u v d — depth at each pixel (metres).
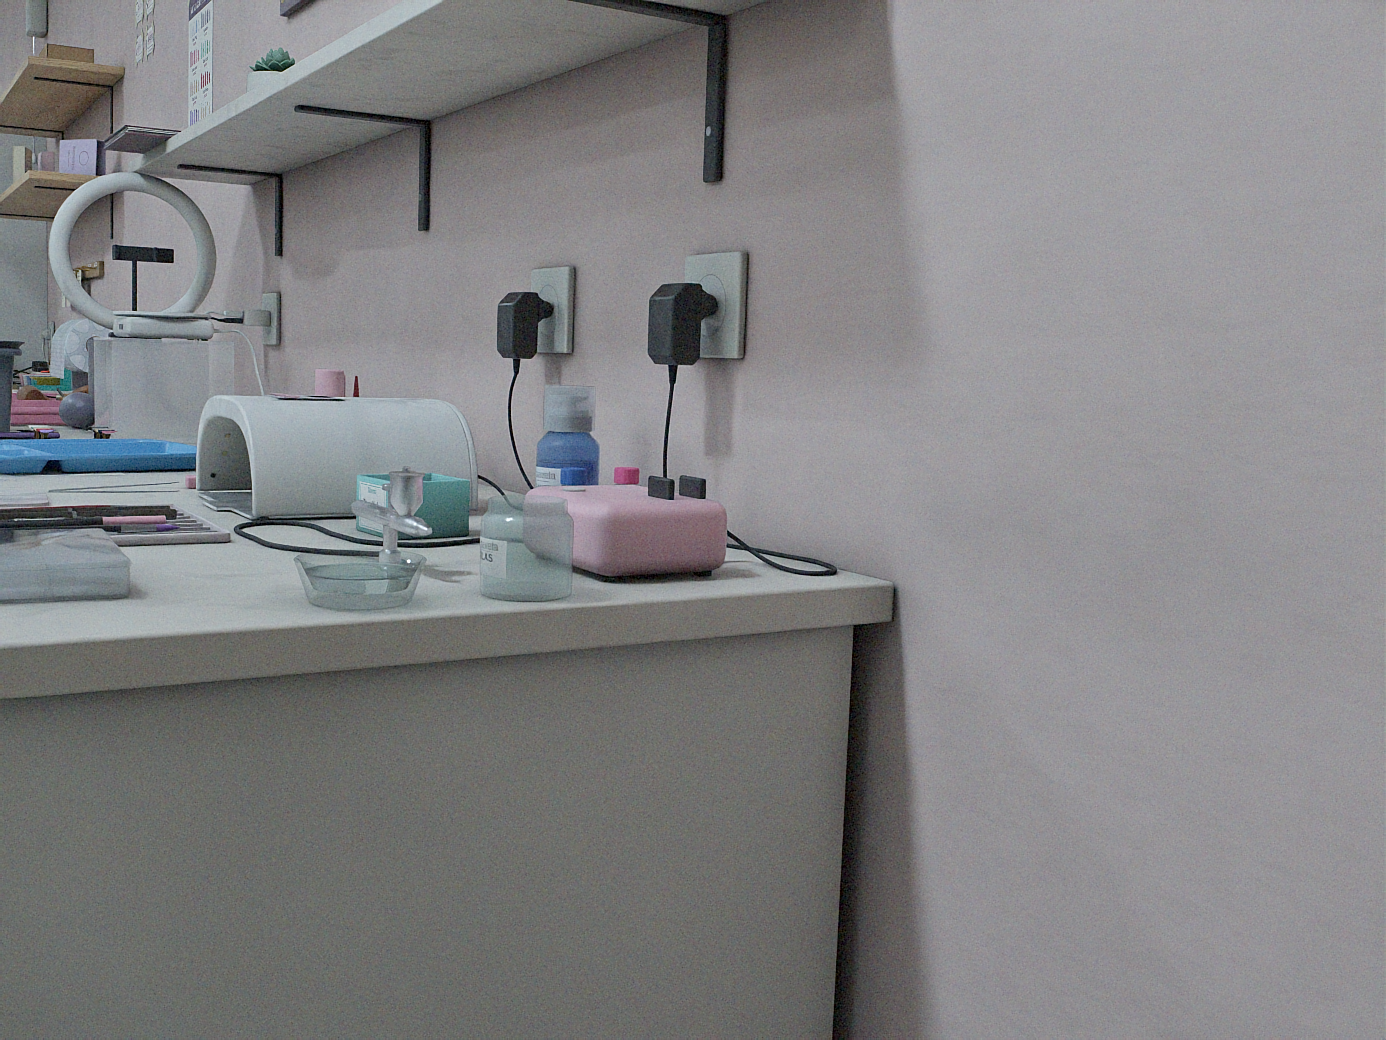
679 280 1.172
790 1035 0.963
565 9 1.092
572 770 0.845
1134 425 0.765
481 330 1.533
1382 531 0.642
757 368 1.077
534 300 1.339
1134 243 0.761
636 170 1.229
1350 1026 0.662
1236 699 0.714
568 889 0.854
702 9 1.077
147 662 0.686
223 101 2.515
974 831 0.884
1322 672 0.671
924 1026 0.930
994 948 0.871
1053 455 0.818
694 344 1.090
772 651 0.916
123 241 3.430
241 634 0.709
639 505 0.896
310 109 1.566
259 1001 0.757
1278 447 0.688
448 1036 0.821
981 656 0.874
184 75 2.790
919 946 0.933
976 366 0.871
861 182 0.962
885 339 0.945
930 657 0.916
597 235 1.295
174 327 1.995
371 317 1.846
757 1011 0.945
